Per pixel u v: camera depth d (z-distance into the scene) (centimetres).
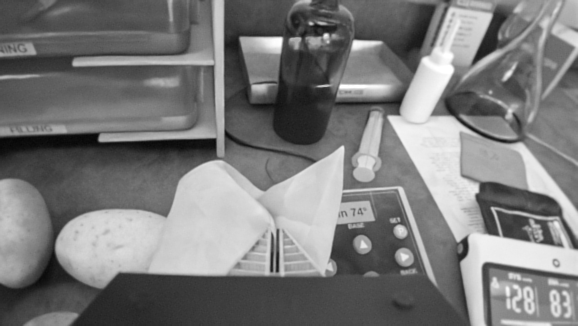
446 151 44.3
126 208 31.4
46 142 35.7
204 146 38.7
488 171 41.9
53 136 36.5
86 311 8.3
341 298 9.6
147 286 9.8
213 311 8.8
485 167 42.4
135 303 8.7
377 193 31.7
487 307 27.2
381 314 8.8
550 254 30.2
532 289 28.3
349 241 28.6
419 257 28.9
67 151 35.3
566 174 44.8
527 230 33.1
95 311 8.4
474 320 27.0
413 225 30.6
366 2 55.0
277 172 37.4
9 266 21.2
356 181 38.1
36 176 32.3
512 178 41.6
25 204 23.6
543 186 42.1
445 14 52.5
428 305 9.2
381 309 9.1
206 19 34.4
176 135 34.3
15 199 23.4
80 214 30.2
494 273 28.8
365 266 27.6
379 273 27.5
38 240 23.2
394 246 29.1
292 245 16.9
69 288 25.3
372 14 56.9
